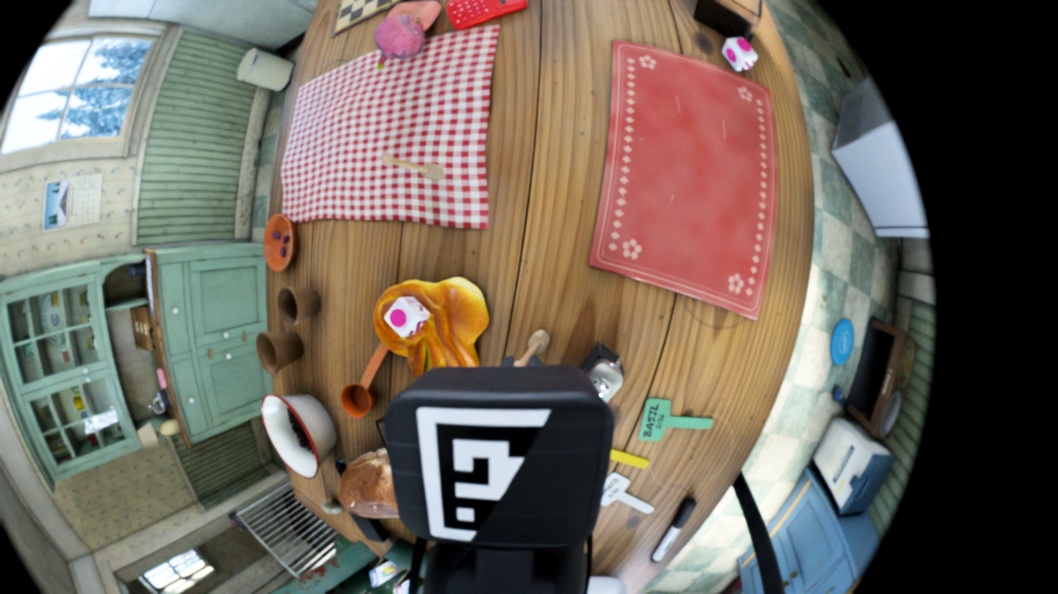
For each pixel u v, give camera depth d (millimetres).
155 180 1108
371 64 364
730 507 743
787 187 156
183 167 1255
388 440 67
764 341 204
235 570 1919
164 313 1096
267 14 946
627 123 236
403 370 435
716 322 235
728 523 742
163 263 1042
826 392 479
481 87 296
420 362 361
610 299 290
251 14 893
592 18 213
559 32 239
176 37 717
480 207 337
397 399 66
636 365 286
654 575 291
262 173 1730
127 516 986
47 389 474
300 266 508
